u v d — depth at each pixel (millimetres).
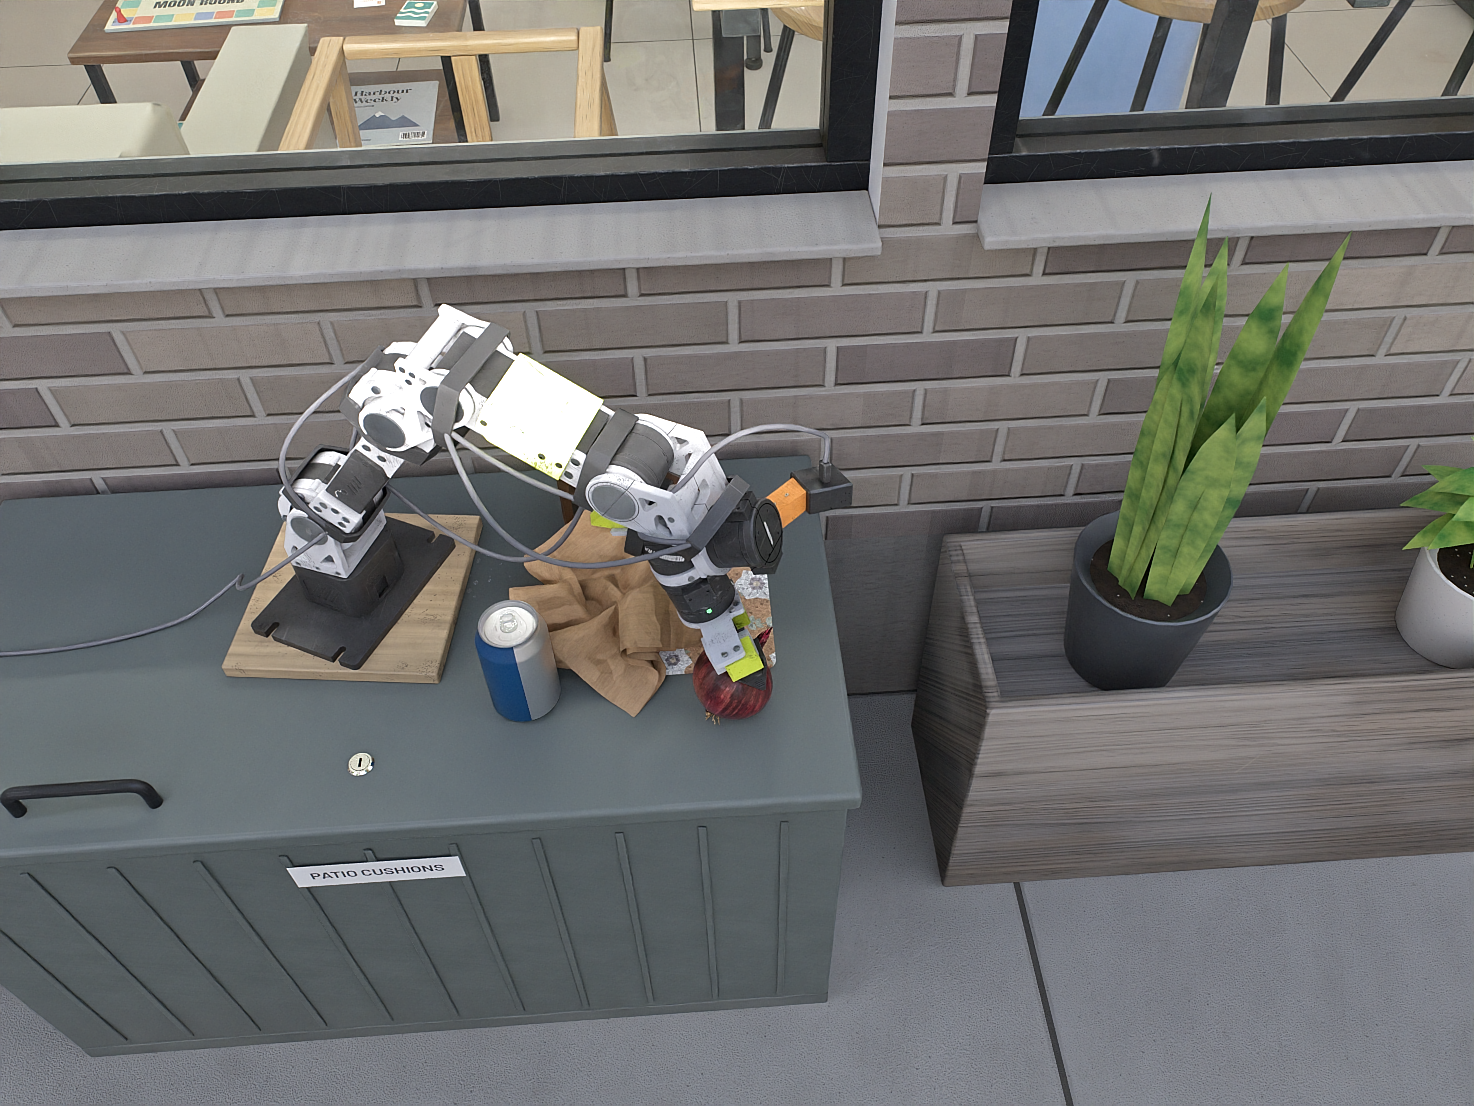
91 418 1268
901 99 1057
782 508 997
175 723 1112
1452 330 1305
